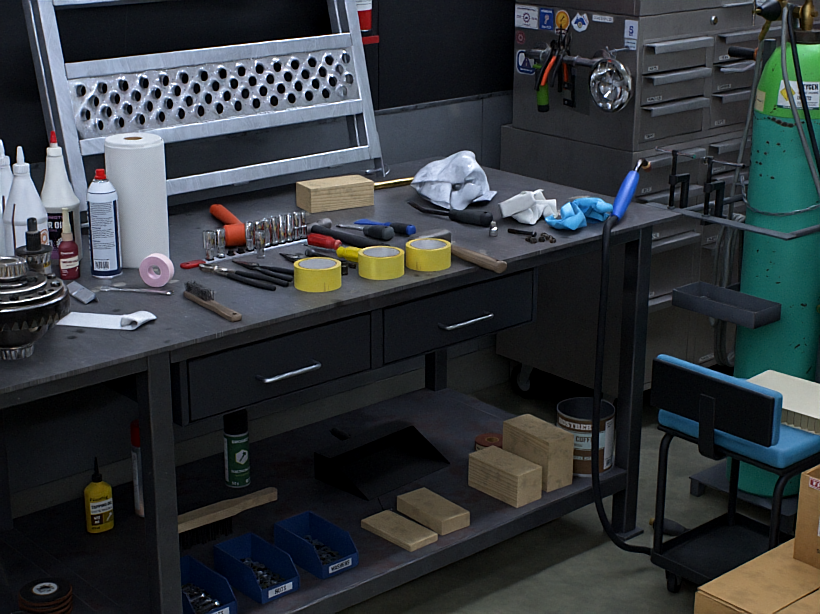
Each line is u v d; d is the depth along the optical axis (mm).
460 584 3690
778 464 3248
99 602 3203
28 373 2584
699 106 4349
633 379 3793
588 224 3578
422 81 4462
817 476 3170
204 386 2865
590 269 4472
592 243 3553
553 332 4651
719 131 4500
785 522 3955
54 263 3229
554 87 4431
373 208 3725
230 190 4080
